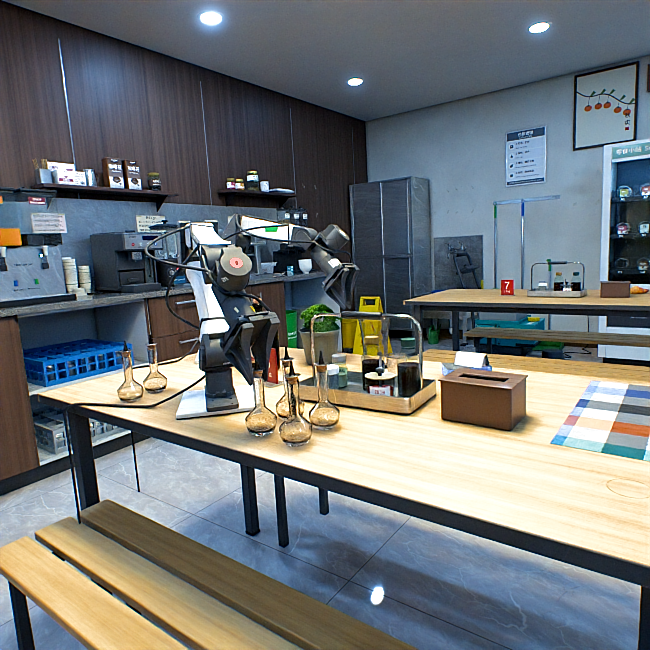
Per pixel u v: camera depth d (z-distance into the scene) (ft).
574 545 1.804
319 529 6.351
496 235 16.882
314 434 3.023
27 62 9.413
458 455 2.612
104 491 7.735
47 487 7.986
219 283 2.984
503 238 16.759
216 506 7.079
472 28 11.343
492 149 16.523
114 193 10.699
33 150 9.568
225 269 2.853
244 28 10.696
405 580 5.294
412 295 17.634
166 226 10.611
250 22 10.434
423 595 5.053
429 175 17.963
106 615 3.002
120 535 3.867
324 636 2.744
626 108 14.145
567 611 4.729
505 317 13.115
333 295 4.799
